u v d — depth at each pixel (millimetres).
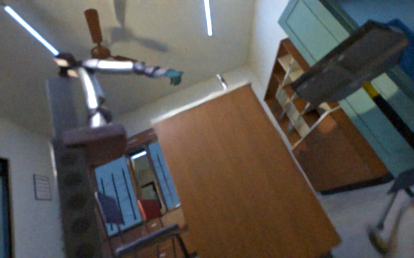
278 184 943
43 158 3978
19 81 3060
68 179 869
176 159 1017
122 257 1319
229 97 1120
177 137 1058
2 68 2805
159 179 4068
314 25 2309
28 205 3277
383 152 1998
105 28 2905
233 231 887
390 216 1162
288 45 2754
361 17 4169
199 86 4829
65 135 929
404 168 1878
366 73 1171
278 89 3995
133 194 3999
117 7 2733
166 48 3633
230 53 4435
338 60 952
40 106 3604
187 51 3891
